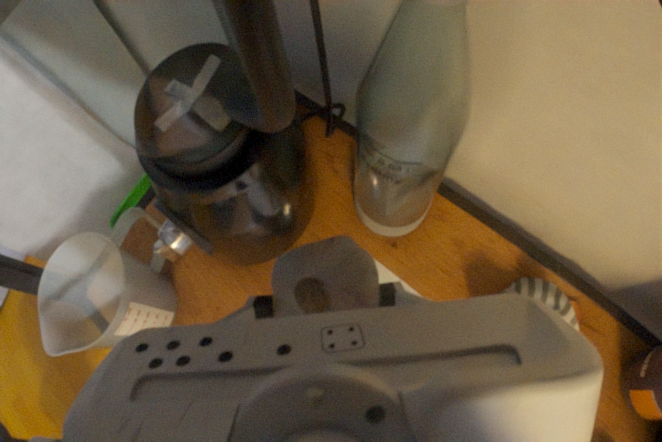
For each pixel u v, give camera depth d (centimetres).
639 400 27.7
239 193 27.1
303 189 33.2
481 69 26.6
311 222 40.1
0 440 7.7
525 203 35.3
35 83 72.0
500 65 25.1
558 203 31.7
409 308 15.4
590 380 8.8
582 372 8.9
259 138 26.4
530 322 12.9
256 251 34.6
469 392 8.9
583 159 25.9
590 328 33.0
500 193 37.0
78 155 91.3
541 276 35.2
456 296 35.8
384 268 37.5
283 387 9.9
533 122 26.9
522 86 25.1
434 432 9.1
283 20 38.9
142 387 12.8
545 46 21.4
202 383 12.7
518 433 9.0
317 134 43.4
